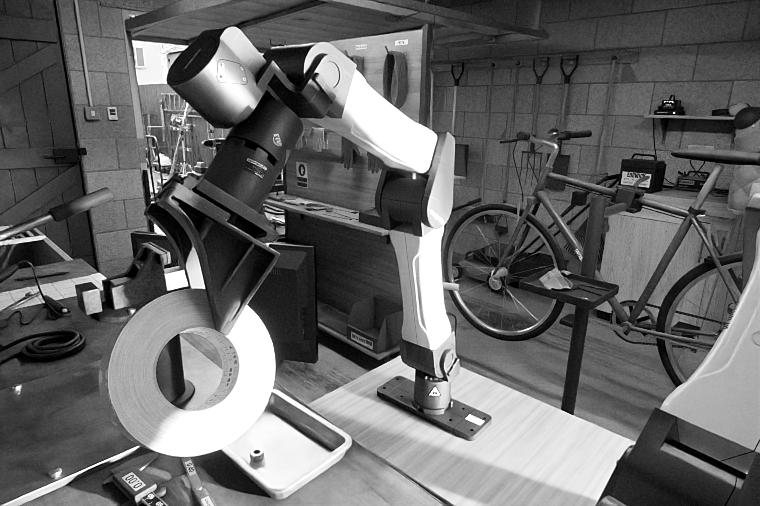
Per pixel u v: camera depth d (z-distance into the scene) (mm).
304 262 2413
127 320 376
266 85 421
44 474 626
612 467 707
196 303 399
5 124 3082
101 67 3355
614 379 2602
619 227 3102
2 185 3139
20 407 762
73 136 3352
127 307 1117
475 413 809
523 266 3682
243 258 400
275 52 470
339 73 466
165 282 1171
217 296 399
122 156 3568
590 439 766
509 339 2383
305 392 2431
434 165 629
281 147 442
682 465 266
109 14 3320
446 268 2593
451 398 835
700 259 2777
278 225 3686
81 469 635
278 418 760
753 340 297
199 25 3388
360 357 2781
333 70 460
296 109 474
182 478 640
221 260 401
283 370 2629
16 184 3188
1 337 1011
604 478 685
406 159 604
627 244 3086
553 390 2489
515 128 4125
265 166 430
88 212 3497
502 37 3716
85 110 3319
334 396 867
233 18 3199
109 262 3663
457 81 4368
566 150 3845
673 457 271
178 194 367
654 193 2973
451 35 3928
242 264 410
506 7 3981
